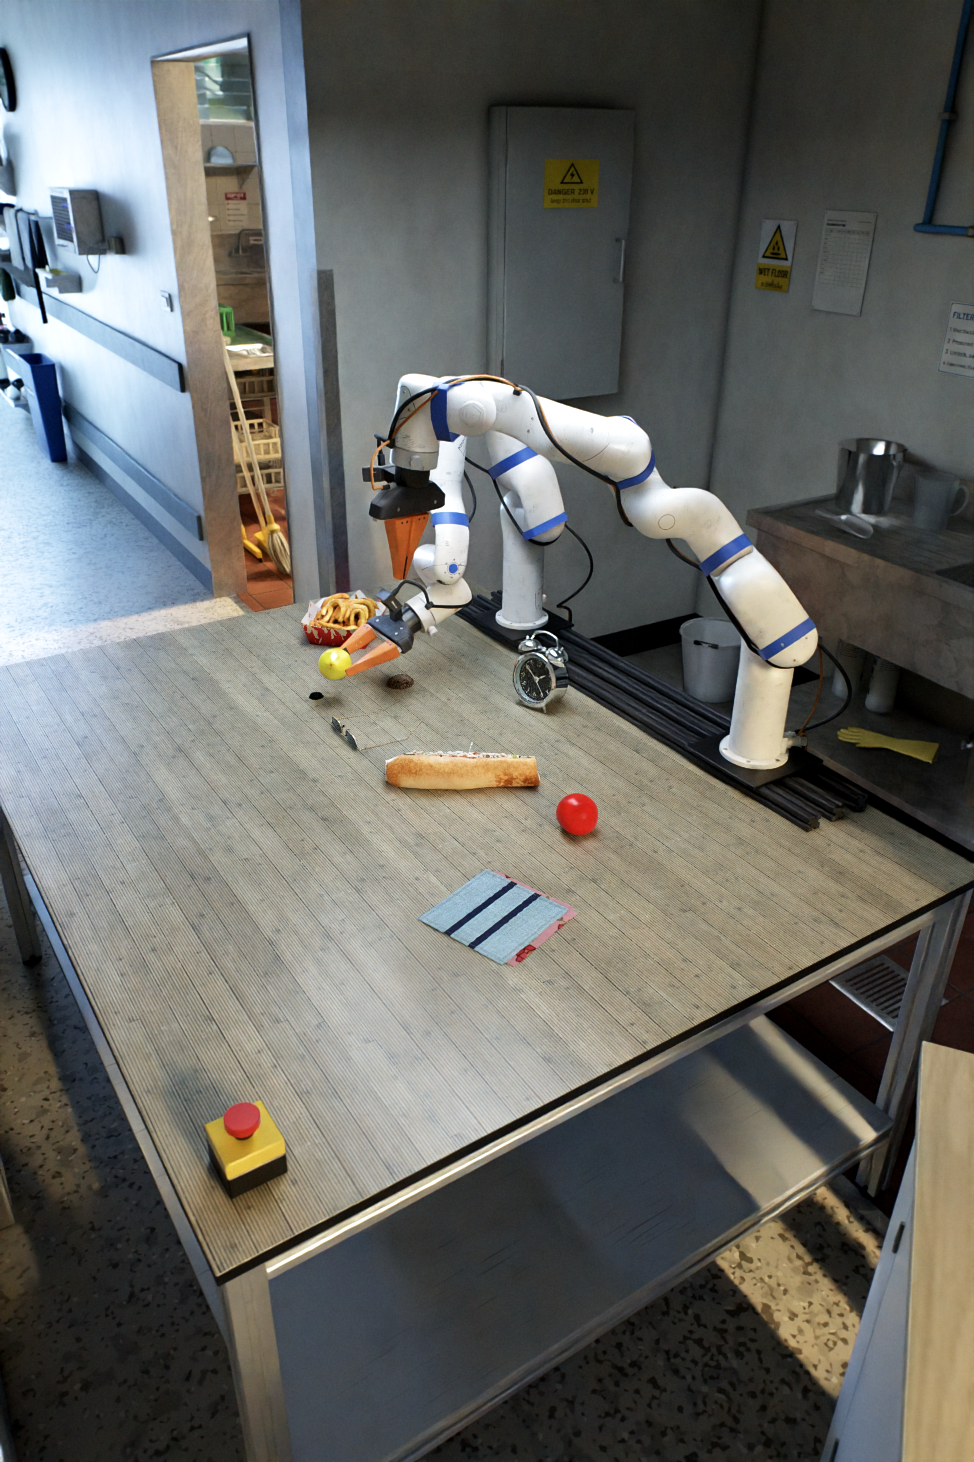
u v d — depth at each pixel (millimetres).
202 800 1880
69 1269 1931
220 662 2390
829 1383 1762
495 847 1759
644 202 3494
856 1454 1209
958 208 3009
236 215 9244
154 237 4336
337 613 2489
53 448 6884
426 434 1613
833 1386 1758
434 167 3092
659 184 3495
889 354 3318
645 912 1611
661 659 4294
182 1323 1844
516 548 2404
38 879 1673
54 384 6717
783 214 3543
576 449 1639
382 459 1712
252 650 2449
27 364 6624
